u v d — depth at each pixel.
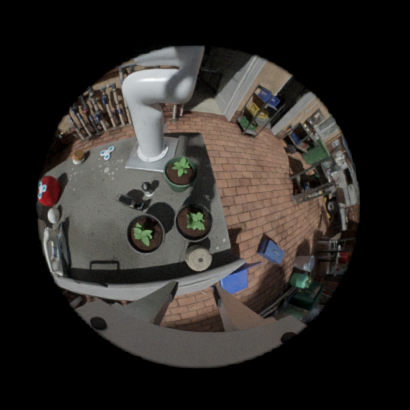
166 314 0.858
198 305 0.971
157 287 0.244
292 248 1.475
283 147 2.160
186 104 1.663
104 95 0.570
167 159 0.397
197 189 0.408
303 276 1.095
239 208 1.356
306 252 1.587
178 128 1.442
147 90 0.127
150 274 0.304
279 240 1.422
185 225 0.287
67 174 0.274
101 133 1.129
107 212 0.312
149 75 0.100
